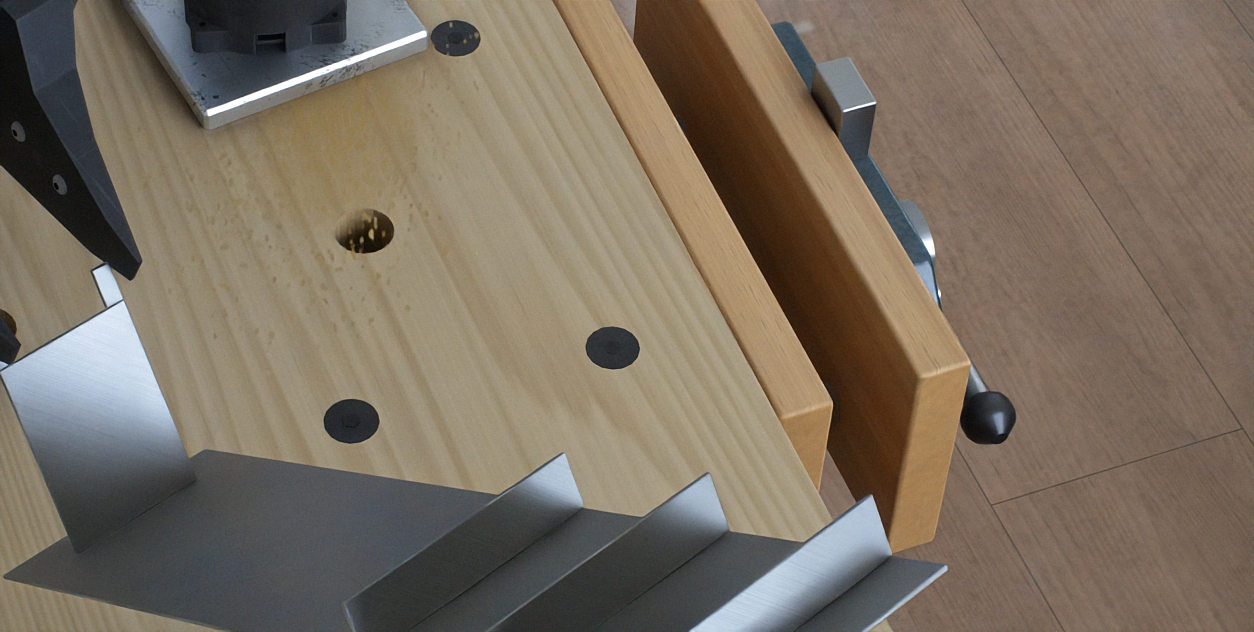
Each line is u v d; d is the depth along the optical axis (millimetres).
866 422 1086
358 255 1051
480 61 1112
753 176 1131
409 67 1109
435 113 1095
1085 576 2039
